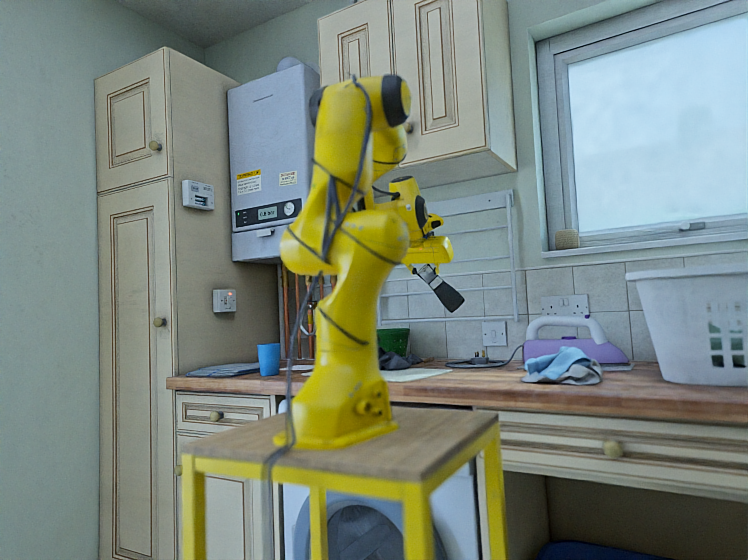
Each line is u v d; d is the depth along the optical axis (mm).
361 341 871
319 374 866
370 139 950
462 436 806
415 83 1616
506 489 1322
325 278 2171
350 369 859
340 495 1334
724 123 1584
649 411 996
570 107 1813
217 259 1982
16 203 1810
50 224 1899
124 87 1971
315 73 1955
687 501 1474
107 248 1998
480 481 1195
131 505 1868
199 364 1871
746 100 1559
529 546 1454
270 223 1943
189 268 1865
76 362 1940
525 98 1757
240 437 876
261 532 1546
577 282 1651
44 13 1950
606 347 1435
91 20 2104
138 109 1925
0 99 1797
